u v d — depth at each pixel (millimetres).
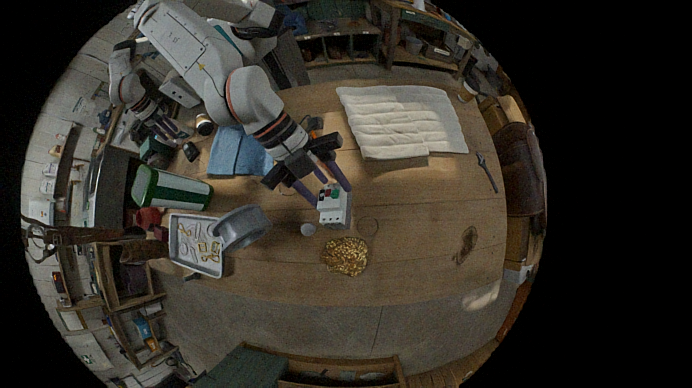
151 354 1365
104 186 1074
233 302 1375
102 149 1067
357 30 744
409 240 345
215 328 1426
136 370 899
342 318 1063
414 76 992
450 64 682
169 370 1465
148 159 561
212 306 1452
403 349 824
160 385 1052
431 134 327
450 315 734
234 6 173
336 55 1135
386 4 351
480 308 592
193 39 113
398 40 812
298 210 445
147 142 548
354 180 405
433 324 782
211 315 1451
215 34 127
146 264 1573
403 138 346
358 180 402
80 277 884
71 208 929
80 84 585
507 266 219
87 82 690
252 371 850
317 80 1314
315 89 461
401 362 788
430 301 843
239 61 167
